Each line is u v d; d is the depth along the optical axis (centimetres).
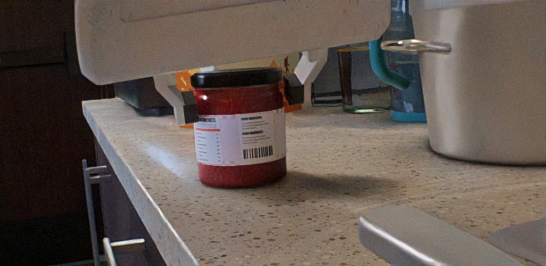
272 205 34.9
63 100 274.3
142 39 33.7
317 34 36.8
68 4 270.5
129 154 56.3
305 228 30.0
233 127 38.7
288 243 27.9
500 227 27.7
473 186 35.9
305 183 39.9
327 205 34.1
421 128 60.9
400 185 37.5
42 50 260.0
